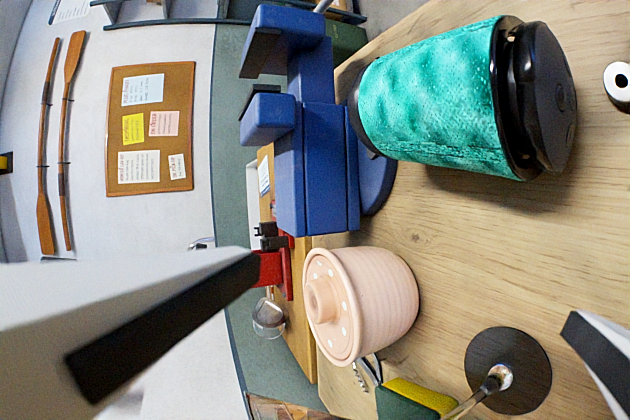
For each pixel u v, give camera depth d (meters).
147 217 1.487
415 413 0.171
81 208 1.279
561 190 0.101
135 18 1.233
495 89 0.069
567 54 0.079
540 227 0.115
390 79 0.119
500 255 0.142
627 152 0.061
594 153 0.079
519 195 0.127
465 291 0.170
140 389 0.463
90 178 1.291
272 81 1.723
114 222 1.392
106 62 1.215
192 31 1.435
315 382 0.544
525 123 0.068
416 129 0.115
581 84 0.077
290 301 0.627
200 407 0.450
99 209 1.338
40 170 1.063
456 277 0.178
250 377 0.580
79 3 0.975
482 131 0.082
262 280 0.583
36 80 0.966
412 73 0.104
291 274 0.594
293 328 0.629
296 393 0.527
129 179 1.401
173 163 1.513
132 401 0.413
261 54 0.226
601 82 0.065
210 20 1.434
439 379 0.188
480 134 0.084
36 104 1.008
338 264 0.195
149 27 1.297
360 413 0.325
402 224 0.236
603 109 0.069
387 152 0.158
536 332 0.112
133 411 0.383
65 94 1.073
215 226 1.680
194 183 1.596
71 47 1.021
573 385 0.079
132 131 1.371
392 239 0.251
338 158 0.247
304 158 0.235
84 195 1.282
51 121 1.096
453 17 0.143
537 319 0.113
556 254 0.105
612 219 0.073
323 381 0.463
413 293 0.205
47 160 1.122
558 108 0.062
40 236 1.100
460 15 0.137
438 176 0.190
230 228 1.722
